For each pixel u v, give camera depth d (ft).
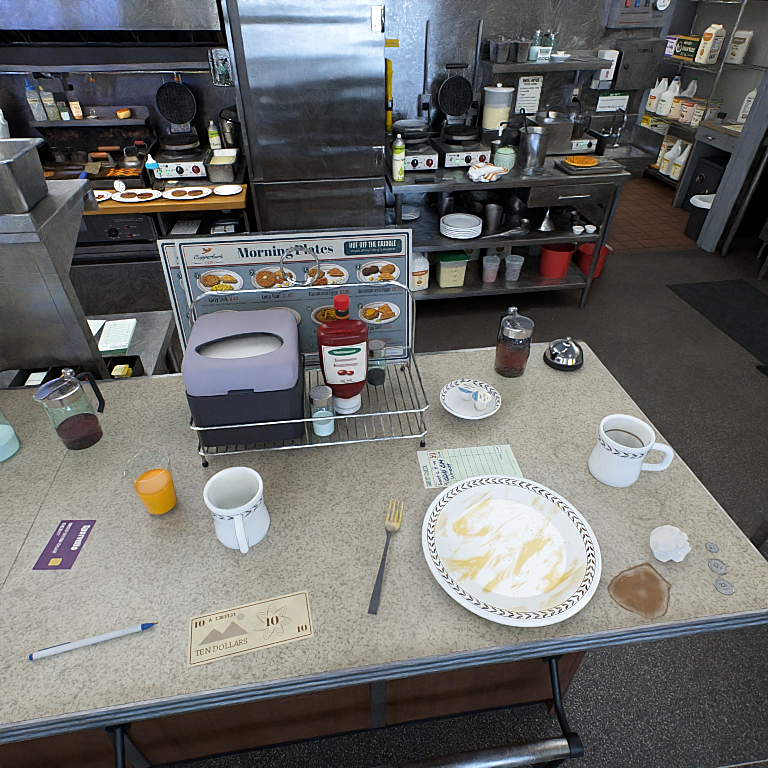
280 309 3.032
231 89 10.014
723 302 11.661
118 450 3.061
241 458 3.006
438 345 10.367
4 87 9.528
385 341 3.431
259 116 8.097
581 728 5.091
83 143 10.002
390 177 9.533
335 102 8.126
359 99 8.147
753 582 2.391
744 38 14.667
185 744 4.378
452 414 3.305
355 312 3.308
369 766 4.848
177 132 9.853
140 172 8.922
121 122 9.506
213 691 2.031
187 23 7.518
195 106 9.642
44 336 3.541
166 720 4.053
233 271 3.091
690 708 5.235
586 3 10.001
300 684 2.092
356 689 4.217
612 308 11.501
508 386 3.531
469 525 2.591
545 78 10.684
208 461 2.988
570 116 10.611
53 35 7.952
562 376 3.618
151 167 8.594
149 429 3.203
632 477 2.784
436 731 5.067
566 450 3.051
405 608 2.289
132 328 5.382
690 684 5.408
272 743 4.641
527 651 2.199
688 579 2.401
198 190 8.715
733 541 2.562
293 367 2.663
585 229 10.628
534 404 3.381
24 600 2.331
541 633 2.203
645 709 5.224
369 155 8.672
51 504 2.751
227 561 2.476
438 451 3.042
